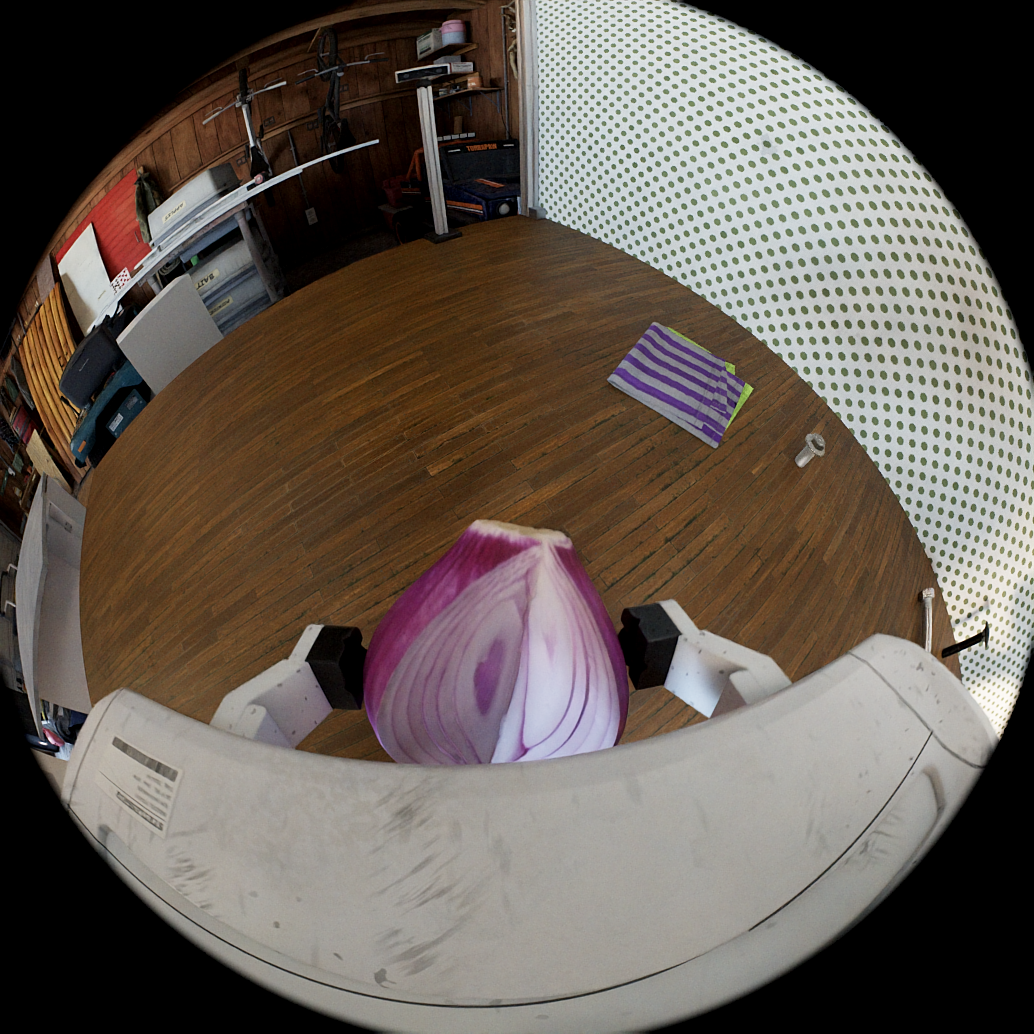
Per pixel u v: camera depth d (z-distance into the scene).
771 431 0.316
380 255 0.530
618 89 0.213
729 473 0.292
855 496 0.278
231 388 0.377
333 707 0.075
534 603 0.081
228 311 1.118
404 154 1.924
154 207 0.673
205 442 0.334
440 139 1.292
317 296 0.471
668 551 0.261
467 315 0.402
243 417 0.346
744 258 0.328
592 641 0.073
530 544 0.078
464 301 0.419
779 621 0.229
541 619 0.080
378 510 0.283
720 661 0.065
